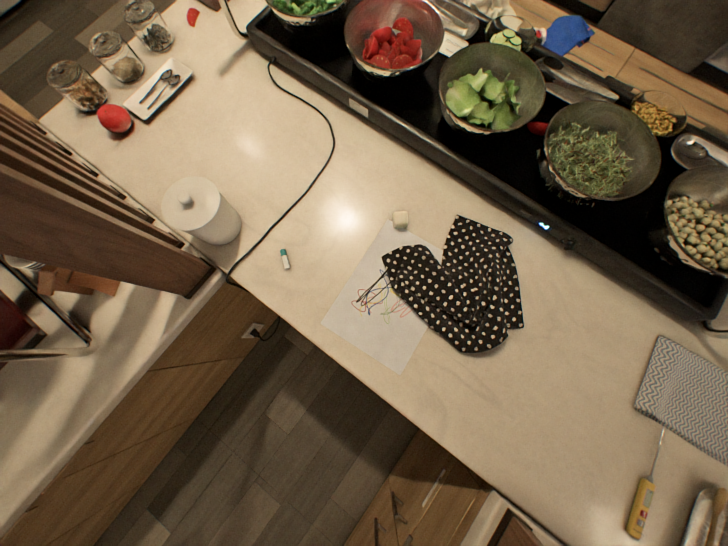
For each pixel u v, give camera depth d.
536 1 0.942
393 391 0.631
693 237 0.592
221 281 0.714
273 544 1.243
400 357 0.646
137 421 0.845
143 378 0.735
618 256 0.632
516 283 0.677
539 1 0.942
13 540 0.693
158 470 1.312
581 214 0.671
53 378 0.644
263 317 1.201
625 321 0.659
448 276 0.642
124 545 1.248
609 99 0.700
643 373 0.634
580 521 0.572
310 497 1.282
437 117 0.735
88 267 0.427
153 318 0.672
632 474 0.590
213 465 1.315
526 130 0.724
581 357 0.642
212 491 1.291
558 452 0.600
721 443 0.596
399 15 0.733
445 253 0.695
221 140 0.778
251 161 0.763
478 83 0.673
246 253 0.695
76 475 0.749
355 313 0.669
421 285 0.652
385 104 0.746
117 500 1.087
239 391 1.385
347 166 0.756
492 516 0.534
